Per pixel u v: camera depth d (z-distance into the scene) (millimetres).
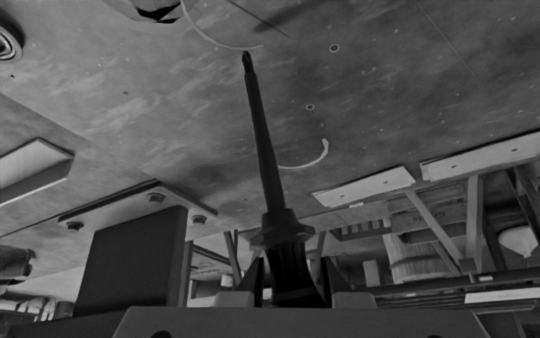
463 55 218
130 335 98
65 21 194
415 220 1570
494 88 244
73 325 382
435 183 366
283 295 147
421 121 275
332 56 218
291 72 229
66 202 405
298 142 298
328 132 286
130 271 381
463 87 242
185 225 384
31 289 4778
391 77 234
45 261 613
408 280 2383
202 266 2309
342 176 351
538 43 210
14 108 262
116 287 382
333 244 3217
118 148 304
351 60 221
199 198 392
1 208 417
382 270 4056
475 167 330
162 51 213
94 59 218
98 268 415
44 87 239
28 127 282
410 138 295
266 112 264
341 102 255
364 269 3680
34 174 340
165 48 211
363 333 94
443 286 1276
